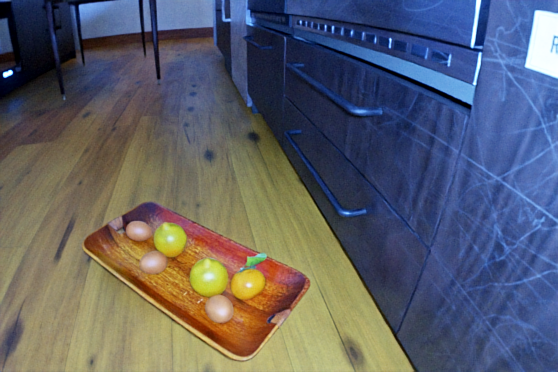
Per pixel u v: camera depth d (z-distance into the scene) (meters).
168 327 0.521
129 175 0.982
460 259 0.285
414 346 0.363
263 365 0.466
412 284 0.367
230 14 1.803
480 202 0.256
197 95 1.775
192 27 4.660
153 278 0.604
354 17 0.435
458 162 0.280
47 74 2.696
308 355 0.481
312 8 0.584
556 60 0.167
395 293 0.406
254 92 1.274
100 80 2.251
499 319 0.234
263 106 1.130
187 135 1.263
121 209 0.823
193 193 0.897
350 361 0.469
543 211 0.193
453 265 0.295
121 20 4.359
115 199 0.863
